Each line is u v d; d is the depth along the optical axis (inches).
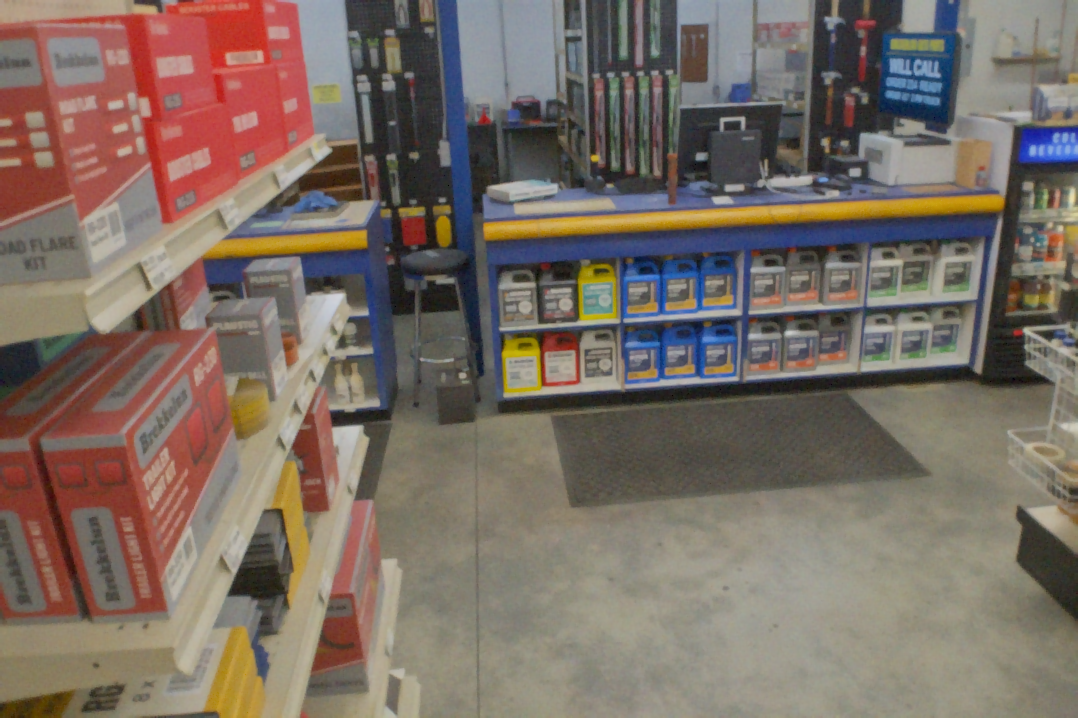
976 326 167.80
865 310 164.77
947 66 154.23
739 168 161.21
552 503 136.80
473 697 97.03
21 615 33.39
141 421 32.42
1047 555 108.42
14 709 39.88
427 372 192.77
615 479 142.63
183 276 66.84
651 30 206.47
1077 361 94.83
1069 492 96.72
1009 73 376.52
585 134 223.61
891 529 124.93
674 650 102.93
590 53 213.37
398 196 216.31
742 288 161.37
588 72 214.95
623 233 155.00
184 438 36.87
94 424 31.57
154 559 32.70
